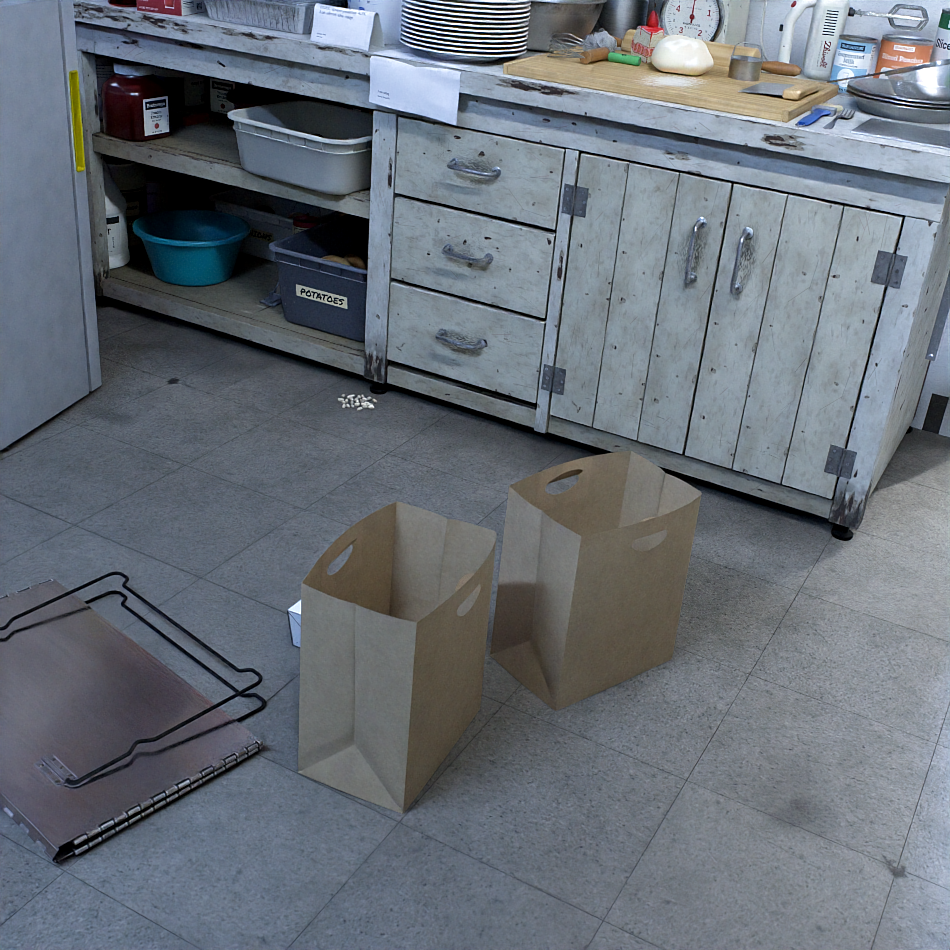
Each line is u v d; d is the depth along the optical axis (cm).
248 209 333.7
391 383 281.4
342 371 294.6
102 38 283.1
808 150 210.2
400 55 245.7
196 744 167.7
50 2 227.2
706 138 218.3
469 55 237.9
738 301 230.6
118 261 323.8
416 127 250.8
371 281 271.6
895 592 223.6
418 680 152.9
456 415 277.2
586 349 251.1
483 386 267.6
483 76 235.3
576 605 175.6
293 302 294.5
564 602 176.1
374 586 177.2
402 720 155.1
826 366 226.9
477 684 177.3
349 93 255.5
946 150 203.2
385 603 181.4
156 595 203.3
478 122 243.1
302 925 144.4
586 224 240.2
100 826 151.9
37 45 226.1
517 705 184.9
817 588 222.6
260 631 196.6
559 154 237.3
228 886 148.8
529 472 254.9
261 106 281.3
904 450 280.4
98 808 154.6
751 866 158.9
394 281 270.0
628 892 153.2
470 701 176.0
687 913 150.9
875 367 222.3
